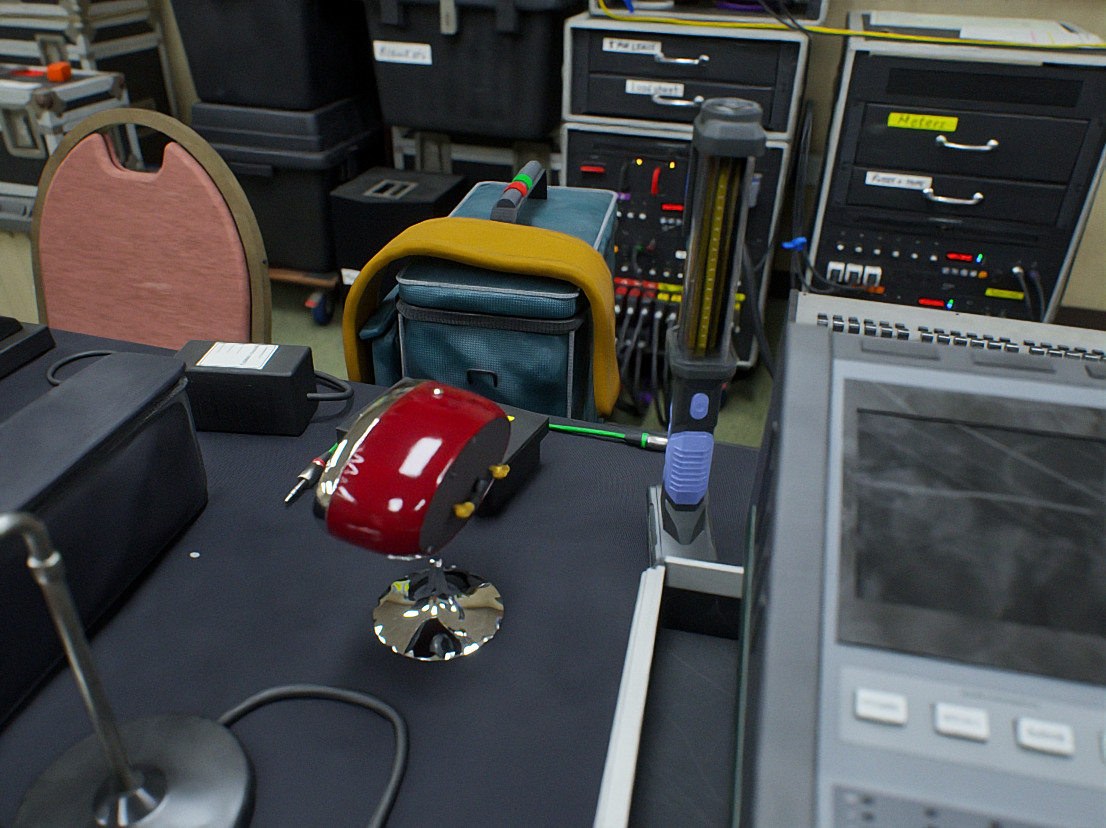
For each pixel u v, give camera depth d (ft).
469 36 7.339
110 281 4.181
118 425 1.995
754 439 7.336
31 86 7.178
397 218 7.783
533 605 2.138
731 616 1.917
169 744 1.704
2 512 1.704
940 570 1.273
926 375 1.465
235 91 8.060
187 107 10.855
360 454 1.721
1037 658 1.188
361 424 1.770
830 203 6.369
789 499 1.324
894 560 1.287
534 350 2.923
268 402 2.698
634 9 6.764
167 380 2.172
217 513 2.421
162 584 2.173
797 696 1.165
